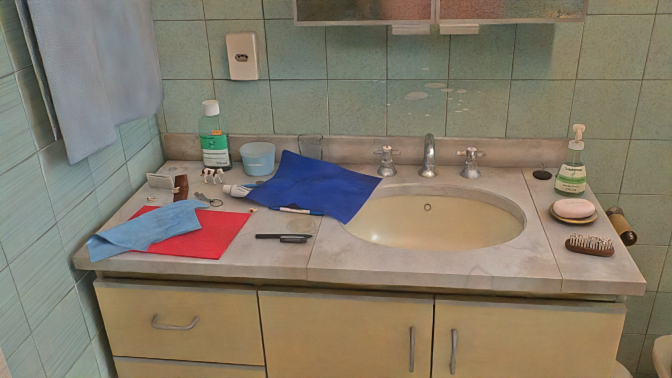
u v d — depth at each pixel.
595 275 1.049
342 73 1.459
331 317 1.188
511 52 1.383
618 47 1.346
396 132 1.510
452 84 1.435
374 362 1.226
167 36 1.475
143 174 1.512
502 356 1.175
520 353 1.166
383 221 1.446
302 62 1.460
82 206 1.237
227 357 1.275
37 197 1.088
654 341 1.539
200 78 1.514
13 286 1.028
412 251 1.143
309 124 1.531
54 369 1.154
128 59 1.261
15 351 1.039
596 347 1.136
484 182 1.413
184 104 1.553
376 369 1.234
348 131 1.526
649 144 1.438
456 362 1.198
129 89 1.279
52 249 1.137
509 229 1.340
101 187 1.310
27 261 1.064
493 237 1.381
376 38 1.409
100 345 1.324
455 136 1.494
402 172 1.483
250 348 1.254
